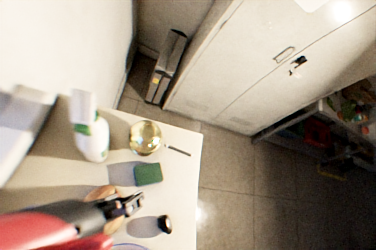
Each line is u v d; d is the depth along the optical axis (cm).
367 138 202.3
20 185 38.6
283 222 218.8
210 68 108.9
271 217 208.5
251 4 71.4
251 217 191.0
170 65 111.3
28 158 39.8
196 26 121.2
